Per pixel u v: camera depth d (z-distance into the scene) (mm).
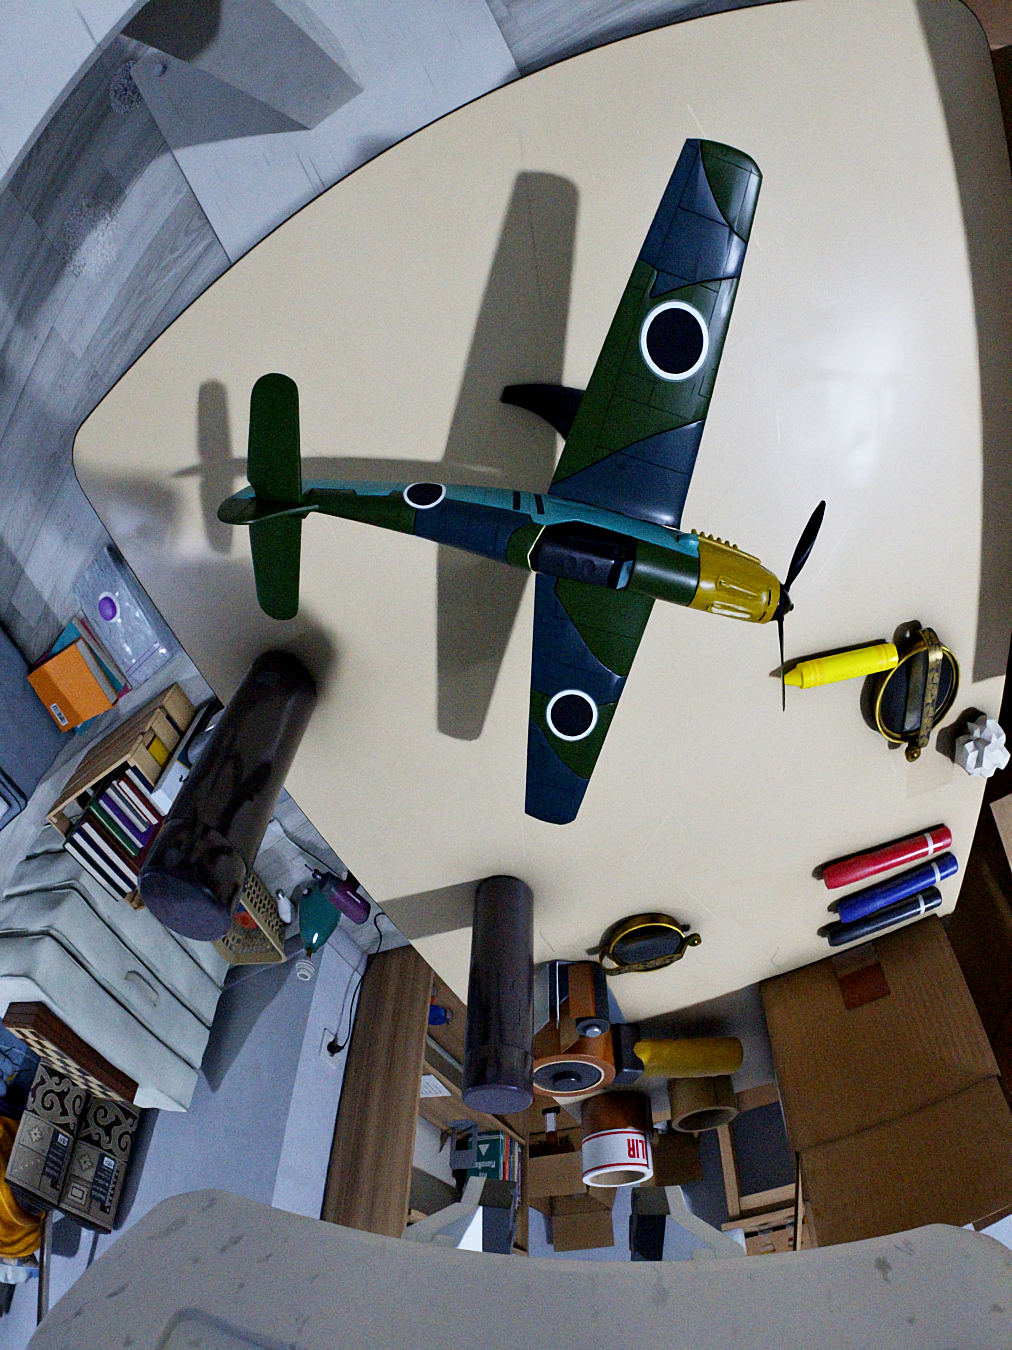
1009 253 163
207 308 199
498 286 205
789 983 526
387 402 236
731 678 328
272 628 308
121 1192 1565
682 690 335
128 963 1366
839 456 244
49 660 1053
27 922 1155
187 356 211
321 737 357
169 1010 1486
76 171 512
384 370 226
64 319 670
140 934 1430
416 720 349
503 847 419
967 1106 365
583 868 433
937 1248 83
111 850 1146
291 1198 1204
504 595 299
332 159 589
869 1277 82
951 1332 61
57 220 555
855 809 395
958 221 161
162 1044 1427
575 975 501
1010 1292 62
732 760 367
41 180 500
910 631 302
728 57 137
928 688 298
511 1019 359
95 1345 54
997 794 513
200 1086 1638
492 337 219
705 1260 98
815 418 233
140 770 1033
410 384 231
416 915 472
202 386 222
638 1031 585
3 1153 1318
